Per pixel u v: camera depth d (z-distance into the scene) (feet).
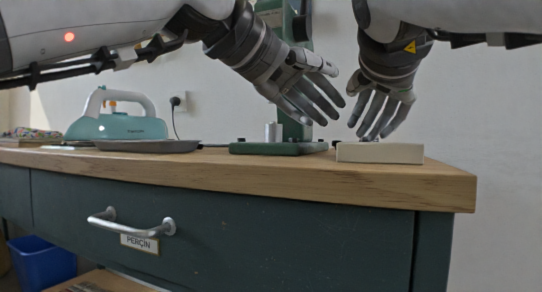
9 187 1.659
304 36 1.434
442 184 0.639
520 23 0.263
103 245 1.206
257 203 0.878
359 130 1.331
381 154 0.909
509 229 2.081
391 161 0.900
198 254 0.978
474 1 0.296
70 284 3.482
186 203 0.994
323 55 2.709
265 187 0.829
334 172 0.745
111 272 3.970
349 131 2.625
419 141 2.381
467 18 0.344
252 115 3.040
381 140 2.511
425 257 0.690
